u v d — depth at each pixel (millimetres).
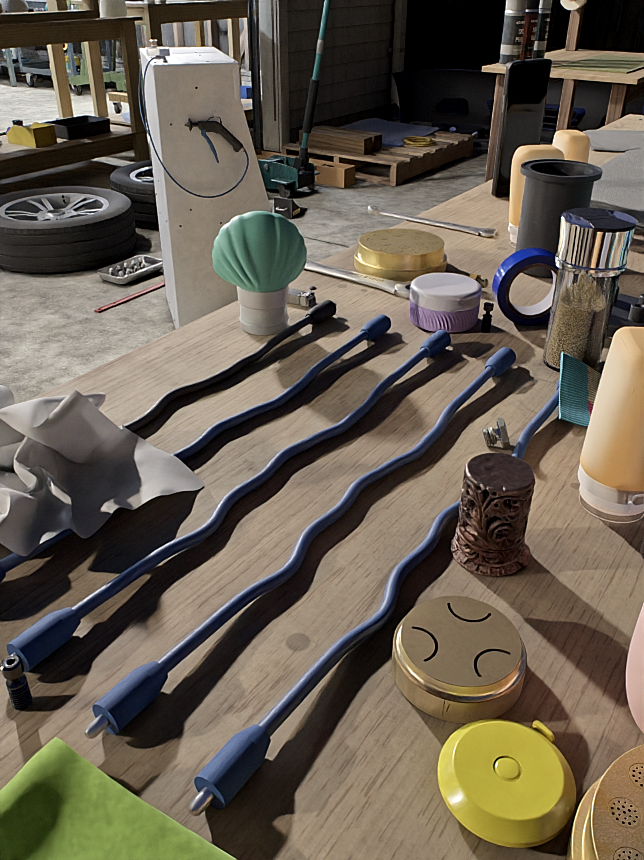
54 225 2917
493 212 951
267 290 610
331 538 409
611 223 518
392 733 306
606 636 351
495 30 7541
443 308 624
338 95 5341
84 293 2848
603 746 302
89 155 4321
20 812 258
